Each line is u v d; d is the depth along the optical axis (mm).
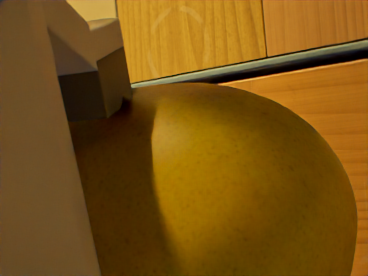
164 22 549
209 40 520
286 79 478
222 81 556
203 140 118
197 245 110
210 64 521
